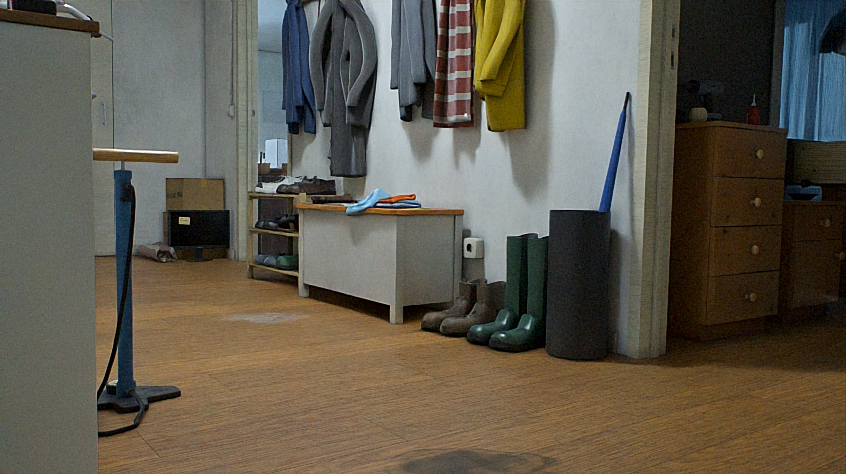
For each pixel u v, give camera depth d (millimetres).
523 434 1610
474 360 2299
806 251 3033
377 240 2983
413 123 3376
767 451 1529
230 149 5284
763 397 1936
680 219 2673
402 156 3458
